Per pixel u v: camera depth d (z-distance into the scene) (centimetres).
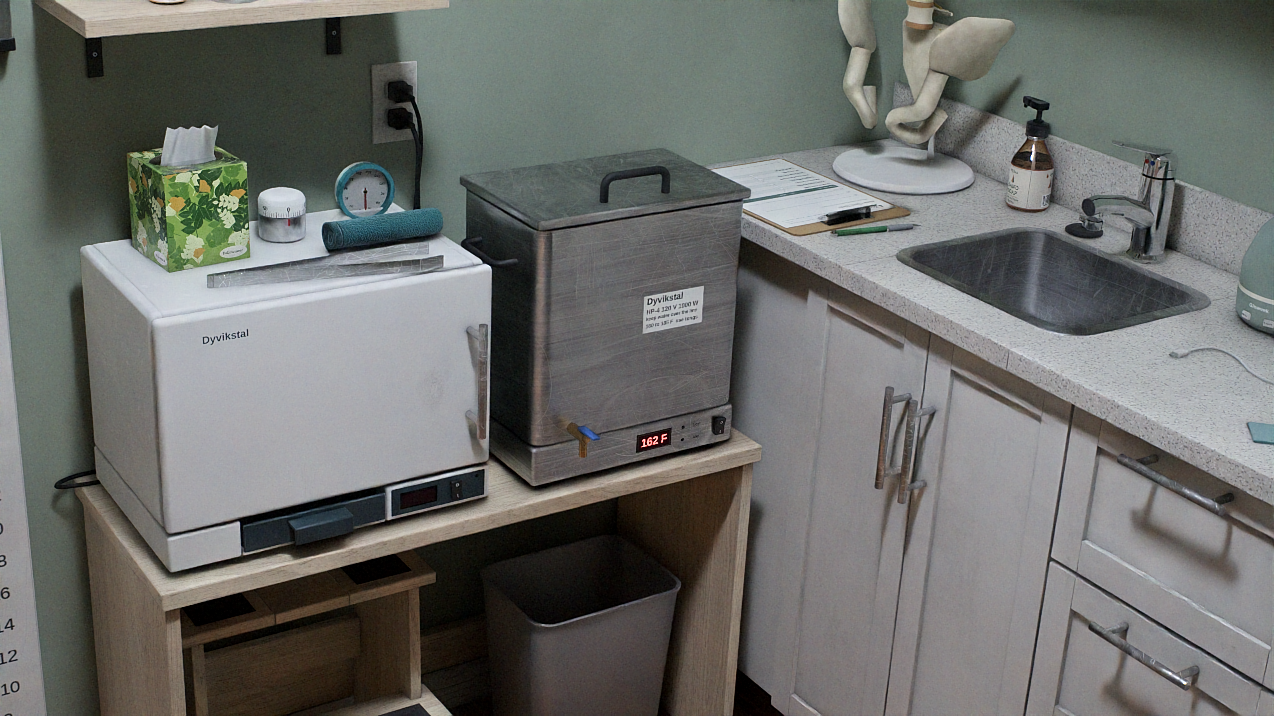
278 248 233.7
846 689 268.3
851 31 283.6
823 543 266.8
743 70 286.1
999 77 285.1
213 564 227.0
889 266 247.4
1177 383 213.8
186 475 218.0
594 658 272.5
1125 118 264.6
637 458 256.7
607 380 248.6
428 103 257.1
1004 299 266.1
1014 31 268.5
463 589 292.3
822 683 273.3
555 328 240.5
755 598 286.7
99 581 247.2
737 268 254.9
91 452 247.5
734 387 281.3
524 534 295.2
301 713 282.4
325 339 222.0
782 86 291.7
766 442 276.5
